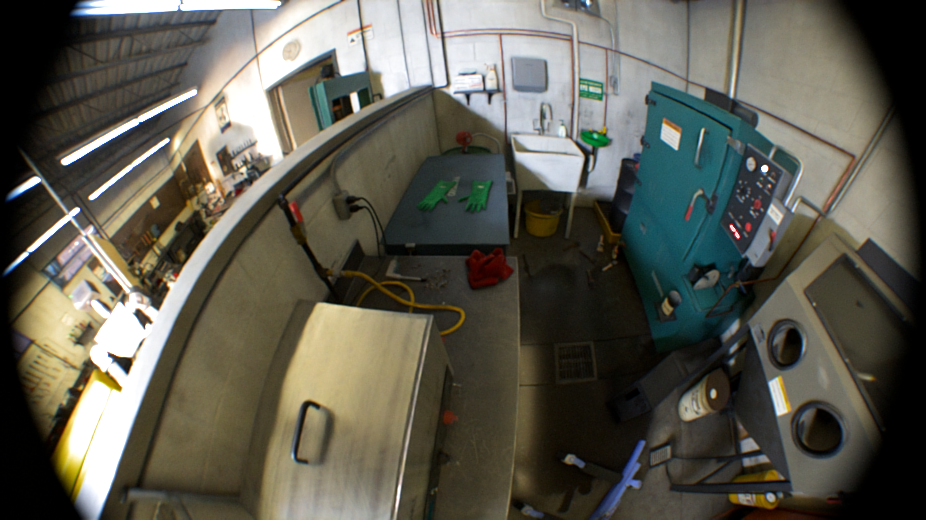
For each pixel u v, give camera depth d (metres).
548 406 1.258
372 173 1.097
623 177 1.810
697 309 0.867
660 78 1.297
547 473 0.924
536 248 2.249
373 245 1.153
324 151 0.700
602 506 0.589
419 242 1.039
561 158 1.706
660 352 1.224
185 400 0.143
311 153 0.634
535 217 2.188
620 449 0.902
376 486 0.214
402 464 0.250
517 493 0.854
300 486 0.181
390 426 0.293
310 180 0.667
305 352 0.385
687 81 1.125
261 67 1.443
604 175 2.321
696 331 1.026
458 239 1.028
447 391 0.544
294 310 0.462
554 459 0.986
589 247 2.190
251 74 1.465
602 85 1.616
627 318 1.595
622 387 1.222
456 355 0.704
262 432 0.240
